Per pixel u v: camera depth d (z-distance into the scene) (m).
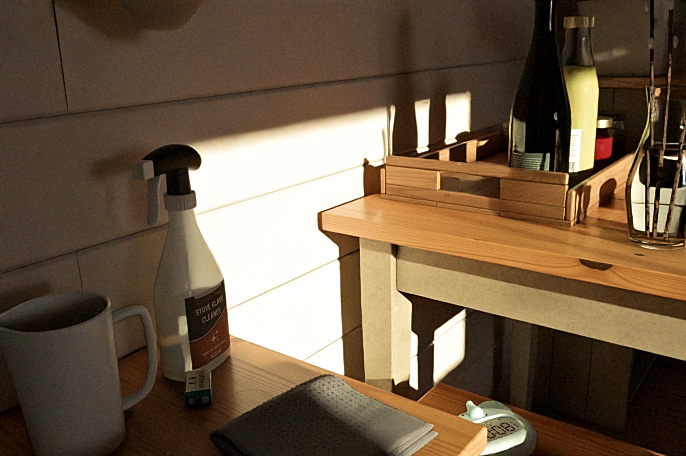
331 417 0.585
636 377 1.723
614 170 0.988
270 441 0.551
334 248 1.025
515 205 0.893
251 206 0.861
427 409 0.608
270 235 0.900
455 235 0.834
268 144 0.869
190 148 0.644
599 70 1.477
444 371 1.419
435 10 1.162
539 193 0.867
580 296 0.801
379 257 0.969
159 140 0.726
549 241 0.798
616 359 1.595
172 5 0.595
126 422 0.602
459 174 1.154
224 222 0.826
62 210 0.645
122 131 0.686
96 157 0.666
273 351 0.732
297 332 0.980
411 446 0.546
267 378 0.674
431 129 1.216
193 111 0.759
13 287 0.616
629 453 0.856
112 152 0.681
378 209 0.971
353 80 1.002
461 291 0.908
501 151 1.362
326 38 0.932
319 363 1.038
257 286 0.894
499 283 0.867
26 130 0.603
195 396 0.620
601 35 1.454
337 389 0.625
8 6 0.572
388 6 1.043
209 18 0.756
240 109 0.818
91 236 0.676
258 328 0.907
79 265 0.669
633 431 1.635
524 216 0.889
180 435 0.580
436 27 1.175
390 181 1.014
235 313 0.865
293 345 0.977
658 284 0.688
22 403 0.525
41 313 0.567
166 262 0.649
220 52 0.778
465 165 0.926
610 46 1.448
